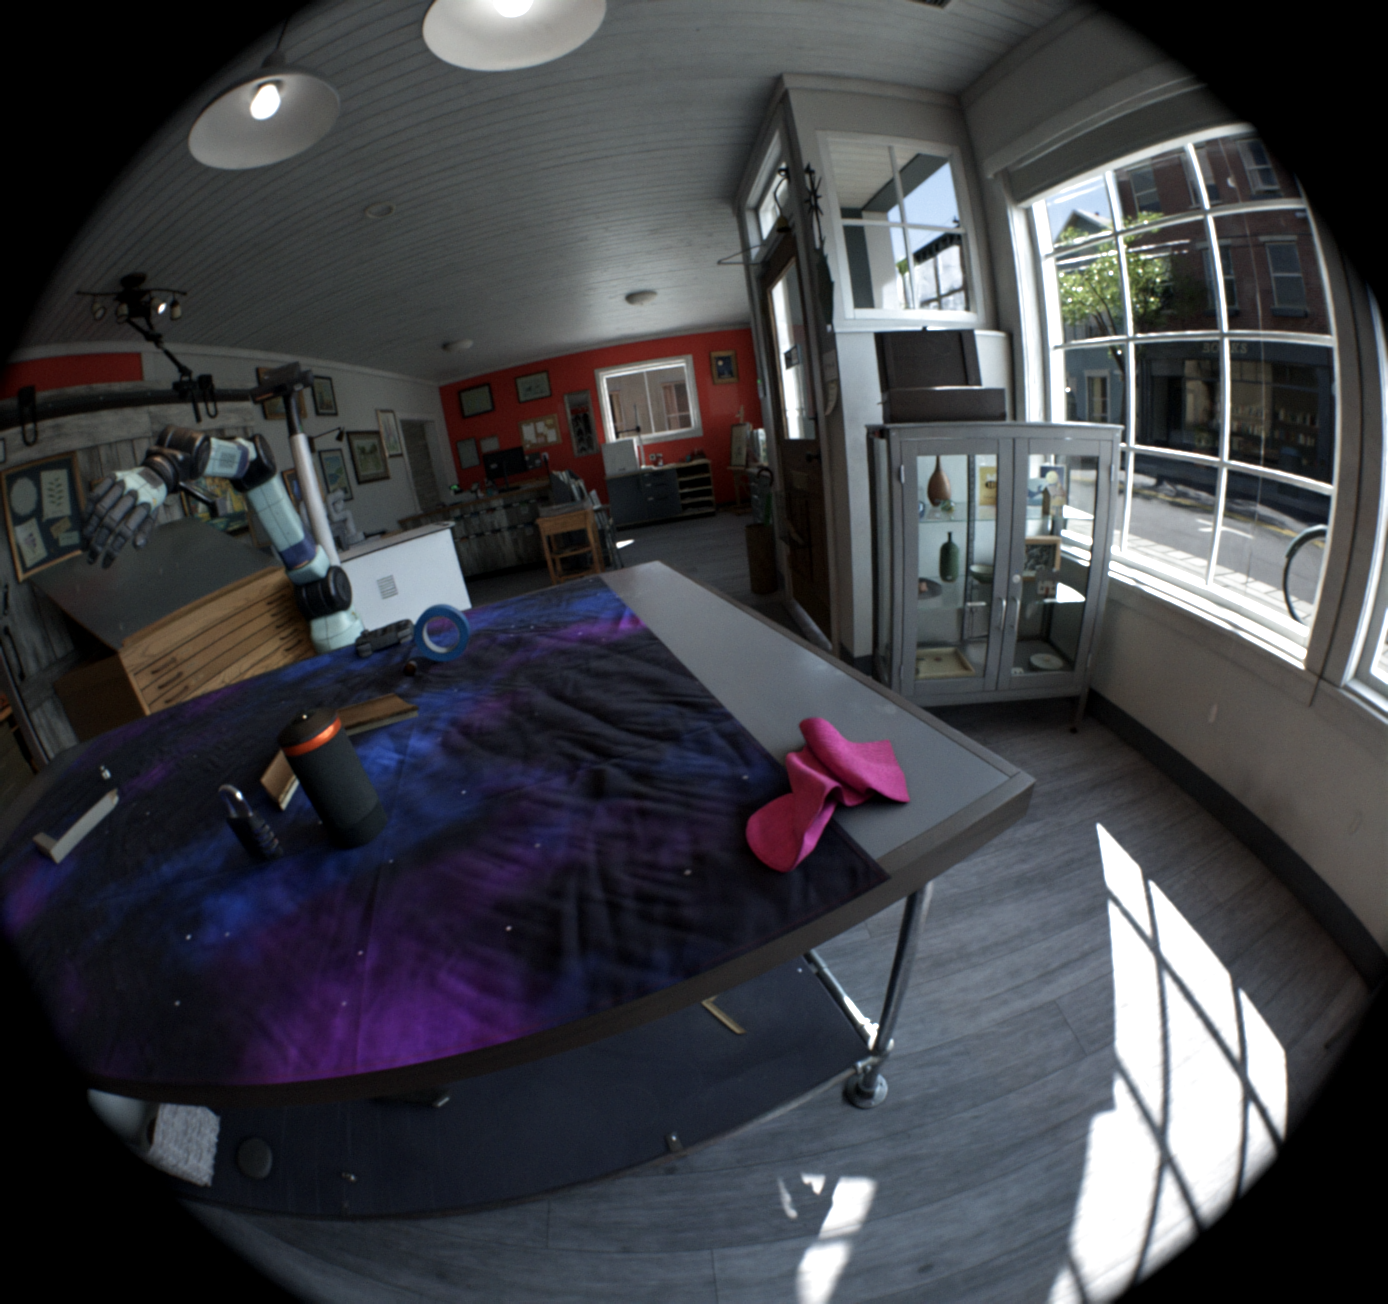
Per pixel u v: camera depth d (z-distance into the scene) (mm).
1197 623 1132
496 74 1021
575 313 4682
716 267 3884
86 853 354
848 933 1132
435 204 1853
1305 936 609
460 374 6264
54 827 396
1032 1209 446
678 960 281
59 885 286
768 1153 683
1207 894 884
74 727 1228
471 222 2185
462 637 804
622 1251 516
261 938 290
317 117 456
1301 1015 452
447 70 910
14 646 893
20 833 359
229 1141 412
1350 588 574
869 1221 524
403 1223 506
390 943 298
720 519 6749
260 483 798
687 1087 642
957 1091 715
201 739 654
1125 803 1272
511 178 1828
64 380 1040
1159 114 543
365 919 318
